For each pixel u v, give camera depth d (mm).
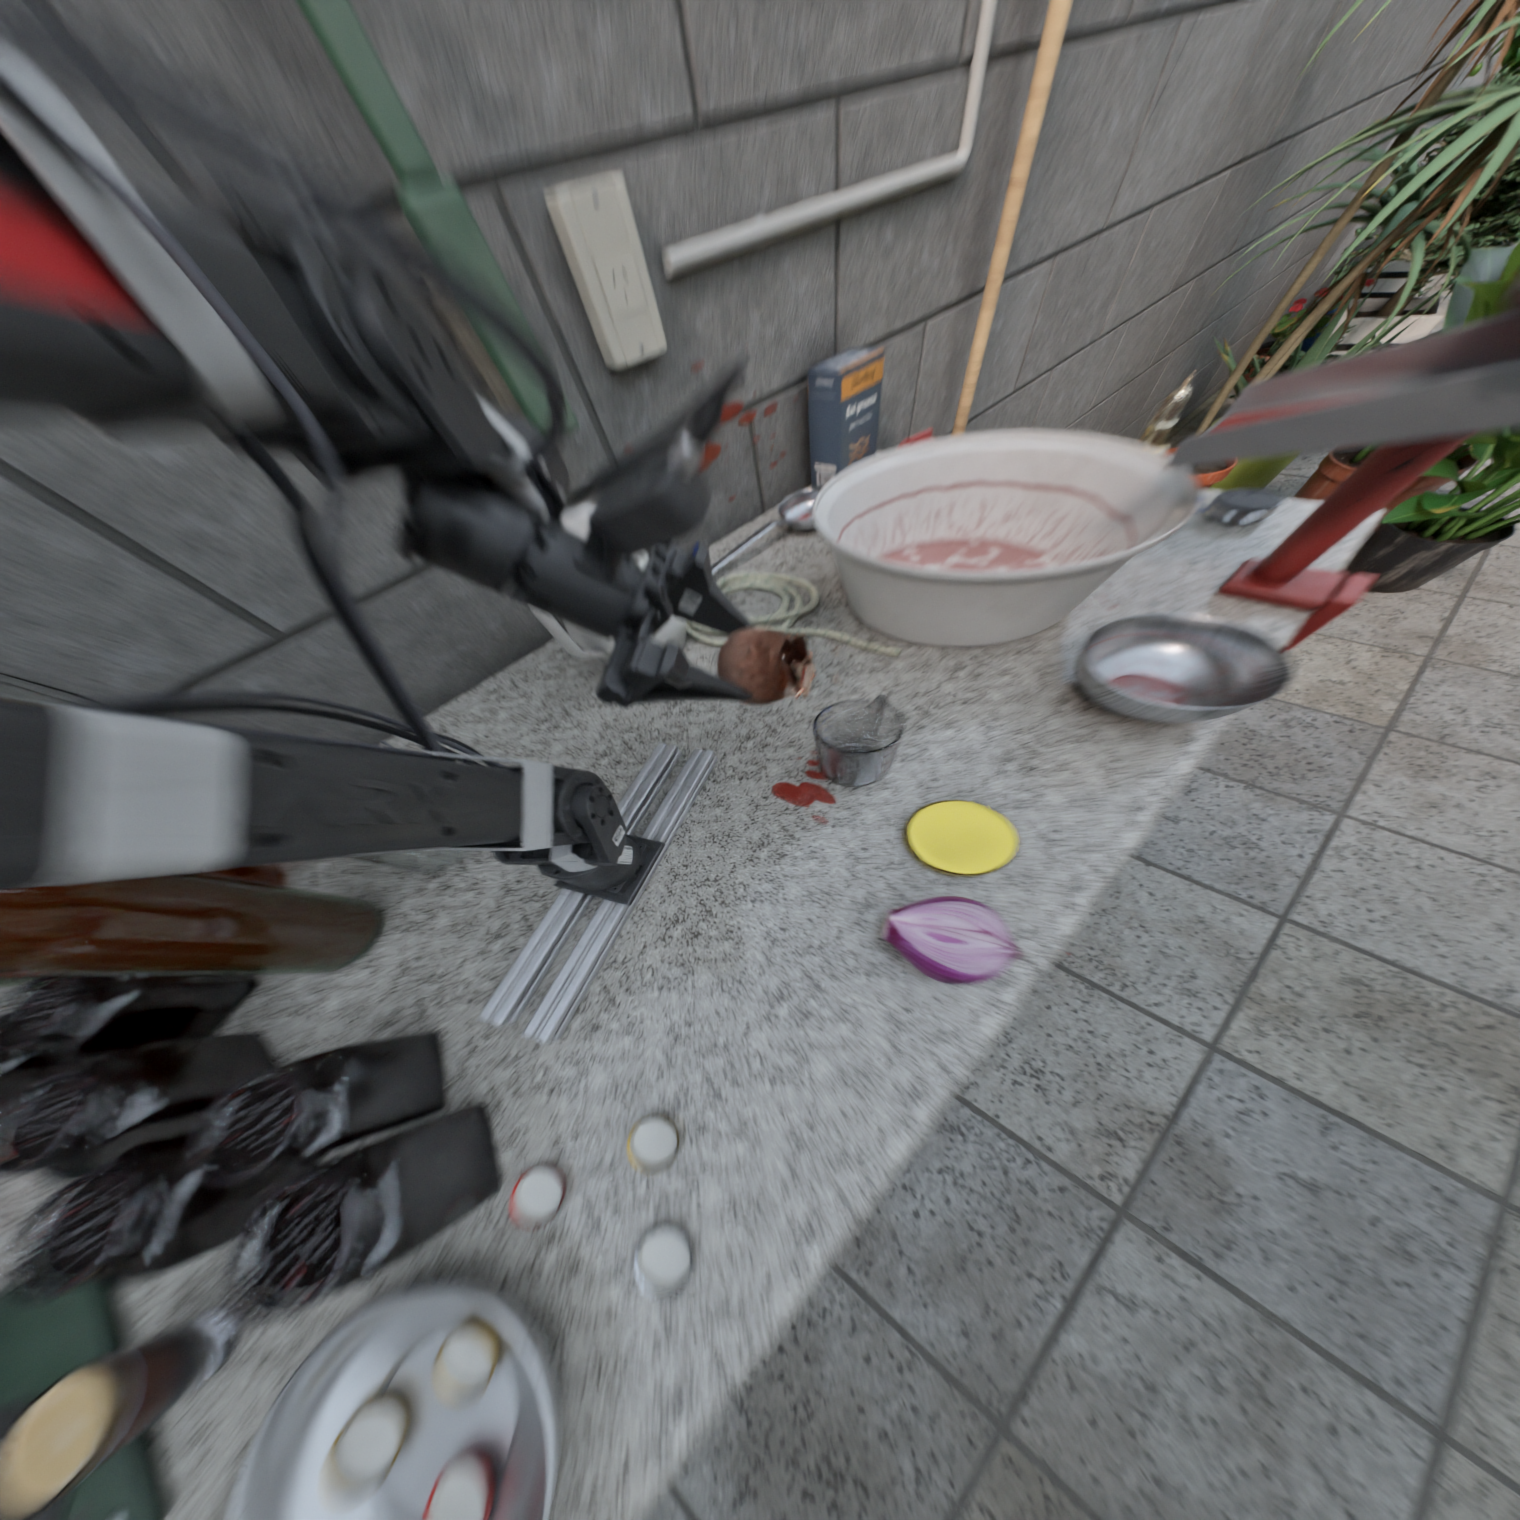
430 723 540
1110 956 975
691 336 484
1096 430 1497
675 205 407
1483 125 839
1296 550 430
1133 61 651
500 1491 212
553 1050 323
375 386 155
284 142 268
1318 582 455
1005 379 942
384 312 150
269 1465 214
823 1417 685
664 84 356
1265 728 1228
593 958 337
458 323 348
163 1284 279
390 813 159
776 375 581
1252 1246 722
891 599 445
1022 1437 651
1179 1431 637
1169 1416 645
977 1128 847
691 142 389
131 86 59
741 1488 659
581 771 279
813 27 394
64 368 95
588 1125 295
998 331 829
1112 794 374
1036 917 329
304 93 263
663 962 347
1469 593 1390
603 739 487
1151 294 1147
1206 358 1832
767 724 468
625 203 374
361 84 247
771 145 427
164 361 107
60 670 336
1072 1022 919
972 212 627
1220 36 737
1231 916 986
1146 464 435
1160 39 659
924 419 845
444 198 287
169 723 109
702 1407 224
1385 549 1357
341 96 271
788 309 537
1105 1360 680
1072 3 536
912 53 458
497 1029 336
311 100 265
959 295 707
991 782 395
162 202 108
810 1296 757
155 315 104
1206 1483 612
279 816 127
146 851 102
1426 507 1138
